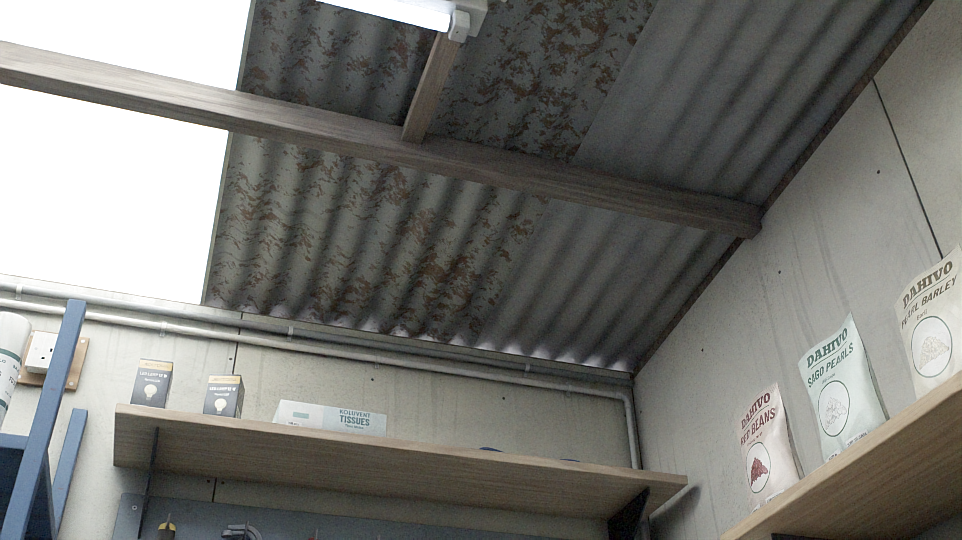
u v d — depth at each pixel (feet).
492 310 7.569
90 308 6.926
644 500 6.764
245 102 5.704
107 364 6.720
